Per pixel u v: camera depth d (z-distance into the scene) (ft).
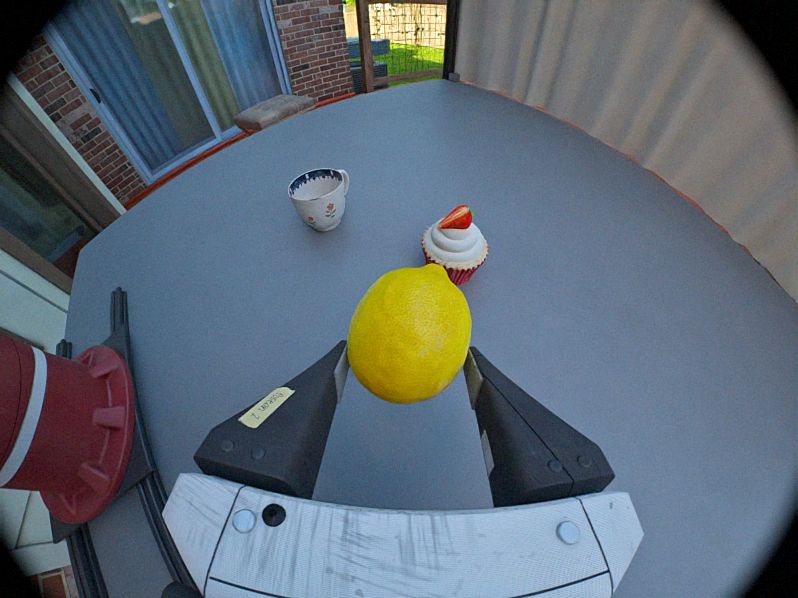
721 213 1.102
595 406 0.670
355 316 0.403
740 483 0.431
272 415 0.262
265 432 0.237
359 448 0.661
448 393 0.727
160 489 0.550
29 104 1.288
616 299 0.855
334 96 8.054
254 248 1.040
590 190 1.218
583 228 1.052
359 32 6.282
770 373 0.600
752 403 0.559
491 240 1.008
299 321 0.858
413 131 1.531
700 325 0.769
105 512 0.494
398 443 0.665
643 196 1.236
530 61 1.668
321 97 7.808
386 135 1.507
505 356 0.772
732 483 0.441
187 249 1.080
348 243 1.020
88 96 3.224
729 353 0.686
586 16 1.036
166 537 0.448
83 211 2.511
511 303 0.863
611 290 0.877
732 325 0.751
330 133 1.574
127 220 1.320
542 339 0.793
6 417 0.256
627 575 0.396
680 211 1.189
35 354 0.391
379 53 20.032
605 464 0.194
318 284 0.928
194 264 1.023
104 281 1.035
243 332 0.844
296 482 0.210
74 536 0.387
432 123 1.603
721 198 1.059
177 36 3.751
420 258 0.969
